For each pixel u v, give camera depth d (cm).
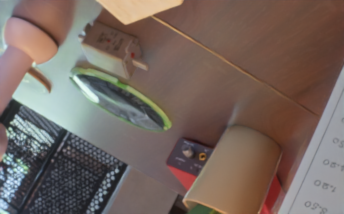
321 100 56.9
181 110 78.0
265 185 70.9
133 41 64.5
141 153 107.8
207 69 63.2
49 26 73.9
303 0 44.2
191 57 62.4
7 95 75.6
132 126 95.3
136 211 573.5
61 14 68.7
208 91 68.3
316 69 52.2
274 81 58.2
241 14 50.2
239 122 72.1
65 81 91.2
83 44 64.8
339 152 40.9
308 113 60.8
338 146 41.1
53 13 69.6
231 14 51.0
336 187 40.0
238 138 71.6
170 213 620.5
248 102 65.6
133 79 76.4
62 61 83.5
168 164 86.2
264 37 51.8
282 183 84.9
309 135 65.5
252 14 49.4
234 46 55.8
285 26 48.6
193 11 53.7
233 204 68.3
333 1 42.4
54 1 66.3
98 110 96.6
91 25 65.5
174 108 78.6
